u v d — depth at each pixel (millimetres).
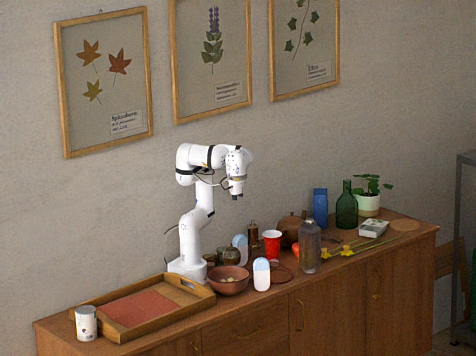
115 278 4630
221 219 4933
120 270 4637
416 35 5482
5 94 4110
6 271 4285
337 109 5245
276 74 4930
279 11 4858
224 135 4834
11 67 4101
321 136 5217
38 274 4382
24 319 4387
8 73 4098
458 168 5558
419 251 5158
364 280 4955
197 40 4606
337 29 5091
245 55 4790
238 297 4561
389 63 5403
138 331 4255
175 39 4518
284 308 4666
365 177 5282
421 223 5234
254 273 4581
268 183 5067
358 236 5111
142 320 4374
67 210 4401
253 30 4804
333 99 5212
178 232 4792
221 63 4716
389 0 5303
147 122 4536
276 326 4660
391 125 5514
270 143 5019
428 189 5812
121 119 4452
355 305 4954
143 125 4528
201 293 4537
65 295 4487
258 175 5016
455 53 5703
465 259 6094
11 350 4381
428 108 5665
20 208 4261
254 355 4615
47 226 4358
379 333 5107
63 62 4222
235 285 4527
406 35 5435
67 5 4192
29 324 4408
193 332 4367
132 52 4413
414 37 5476
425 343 5347
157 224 4708
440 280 5967
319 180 5275
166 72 4558
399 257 5075
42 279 4399
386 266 5030
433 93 5663
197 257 4657
